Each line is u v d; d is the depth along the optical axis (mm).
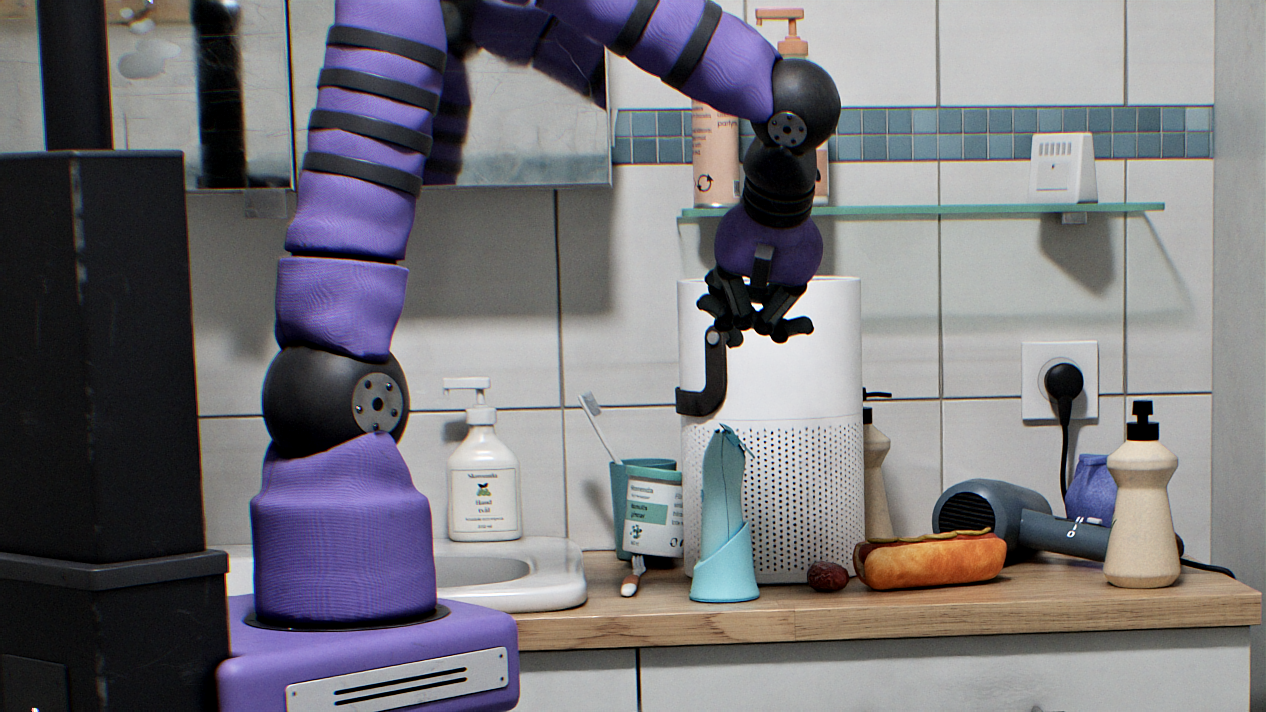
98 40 2030
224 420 2760
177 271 1882
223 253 2728
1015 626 2449
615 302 2796
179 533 1909
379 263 2045
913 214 2824
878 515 2731
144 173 1852
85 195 1818
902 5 2782
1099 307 2871
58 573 1864
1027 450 2889
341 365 2037
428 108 2056
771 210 2207
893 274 2833
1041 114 2824
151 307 1869
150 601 1879
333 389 2032
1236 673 2503
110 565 1857
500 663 2108
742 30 2124
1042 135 2765
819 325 2531
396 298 2061
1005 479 2891
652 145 2771
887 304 2838
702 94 2131
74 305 1832
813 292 2522
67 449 1864
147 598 1877
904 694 2460
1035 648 2470
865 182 2810
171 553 1905
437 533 2813
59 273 1838
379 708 2018
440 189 2623
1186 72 2838
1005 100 2815
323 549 2040
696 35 2099
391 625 2059
